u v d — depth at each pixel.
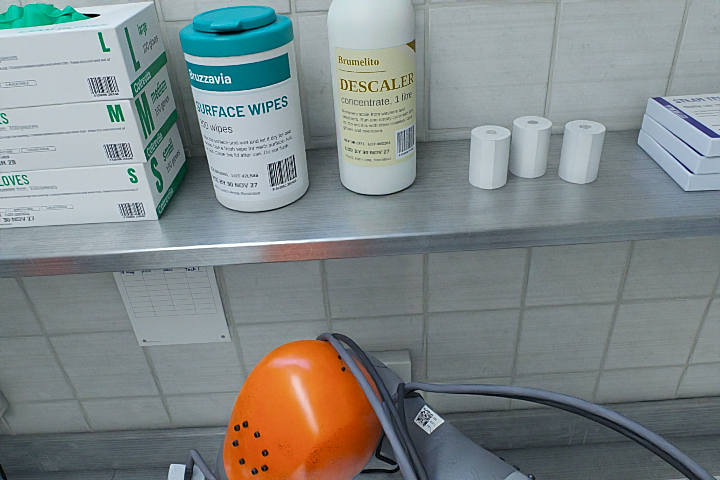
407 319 0.885
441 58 0.665
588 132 0.571
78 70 0.499
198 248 0.537
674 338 0.921
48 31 0.484
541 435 1.015
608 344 0.927
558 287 0.857
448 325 0.894
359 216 0.566
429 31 0.649
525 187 0.597
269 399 0.444
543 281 0.850
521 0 0.632
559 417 0.989
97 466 1.038
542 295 0.865
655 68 0.676
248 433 0.460
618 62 0.671
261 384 0.453
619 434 1.020
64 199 0.568
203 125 0.551
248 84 0.510
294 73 0.547
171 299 0.848
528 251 0.821
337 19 0.514
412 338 0.907
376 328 0.894
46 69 0.498
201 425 1.012
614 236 0.539
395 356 0.907
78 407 0.981
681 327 0.908
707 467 0.975
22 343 0.896
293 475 0.443
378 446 0.529
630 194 0.572
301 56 0.661
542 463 1.005
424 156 0.678
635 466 0.987
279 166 0.564
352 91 0.540
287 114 0.547
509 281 0.848
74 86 0.507
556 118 0.708
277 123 0.542
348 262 0.823
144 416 0.997
